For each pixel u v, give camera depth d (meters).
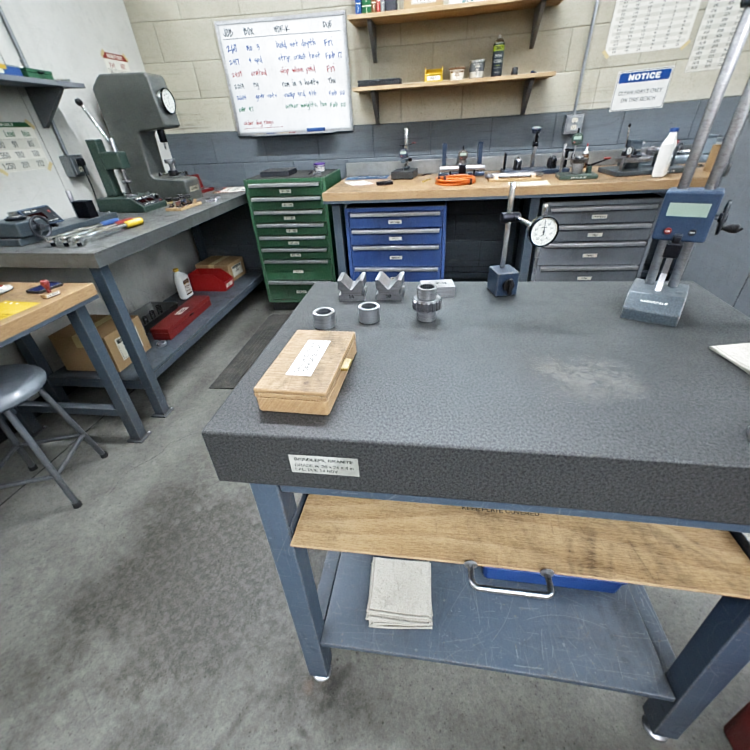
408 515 0.747
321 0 2.486
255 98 2.797
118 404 1.804
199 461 1.782
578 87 2.523
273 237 2.807
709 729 0.968
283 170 2.683
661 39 2.380
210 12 2.596
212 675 1.093
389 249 2.499
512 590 0.621
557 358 0.678
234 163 3.057
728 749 0.942
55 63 2.192
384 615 0.973
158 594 1.287
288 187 2.637
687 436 0.508
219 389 2.262
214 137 2.979
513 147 2.750
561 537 0.695
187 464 1.771
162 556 1.398
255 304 3.308
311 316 0.875
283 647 1.139
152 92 2.294
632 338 0.723
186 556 1.393
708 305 0.820
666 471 0.483
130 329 1.828
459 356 0.700
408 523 0.732
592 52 2.444
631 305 0.779
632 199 2.199
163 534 1.473
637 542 0.682
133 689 1.081
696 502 0.503
